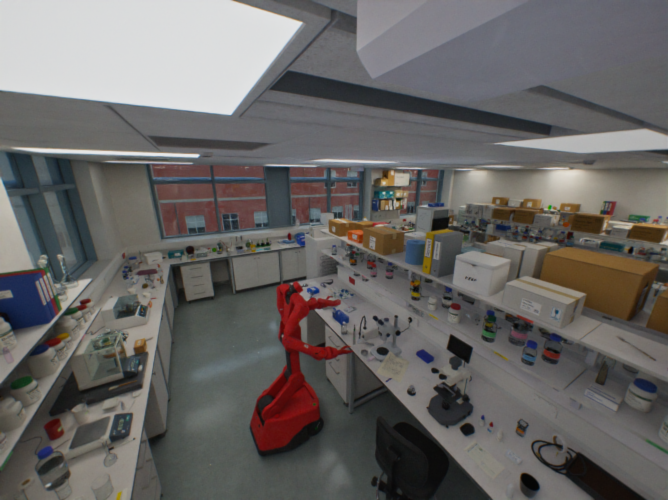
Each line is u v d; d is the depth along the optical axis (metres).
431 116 0.741
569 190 6.480
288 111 0.676
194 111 0.685
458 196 9.176
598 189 6.019
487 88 0.174
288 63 0.374
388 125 0.861
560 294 1.459
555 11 0.092
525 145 1.435
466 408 1.827
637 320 1.481
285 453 2.437
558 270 1.676
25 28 0.296
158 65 0.396
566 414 1.667
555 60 0.131
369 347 2.542
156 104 0.623
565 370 1.531
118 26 0.291
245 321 4.602
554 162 3.290
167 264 4.803
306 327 3.678
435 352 2.477
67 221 3.657
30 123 0.872
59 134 1.124
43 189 2.963
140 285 3.903
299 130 0.973
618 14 0.093
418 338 2.687
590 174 6.101
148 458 1.897
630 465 1.433
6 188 2.537
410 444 1.528
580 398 1.340
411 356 2.421
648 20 0.097
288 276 6.155
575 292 1.488
